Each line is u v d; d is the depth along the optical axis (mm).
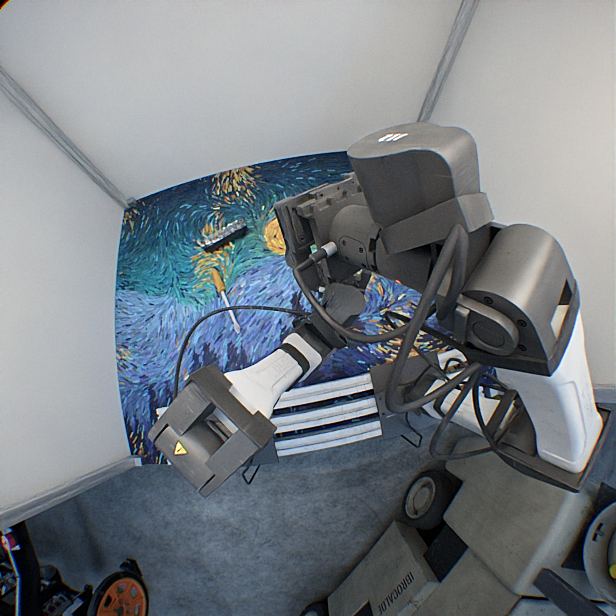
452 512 764
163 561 1042
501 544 464
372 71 495
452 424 1300
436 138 93
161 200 768
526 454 191
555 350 97
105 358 590
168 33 287
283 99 560
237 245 724
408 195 115
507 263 109
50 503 246
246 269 707
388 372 602
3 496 174
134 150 565
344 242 205
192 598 971
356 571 962
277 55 419
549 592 247
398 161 101
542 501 445
